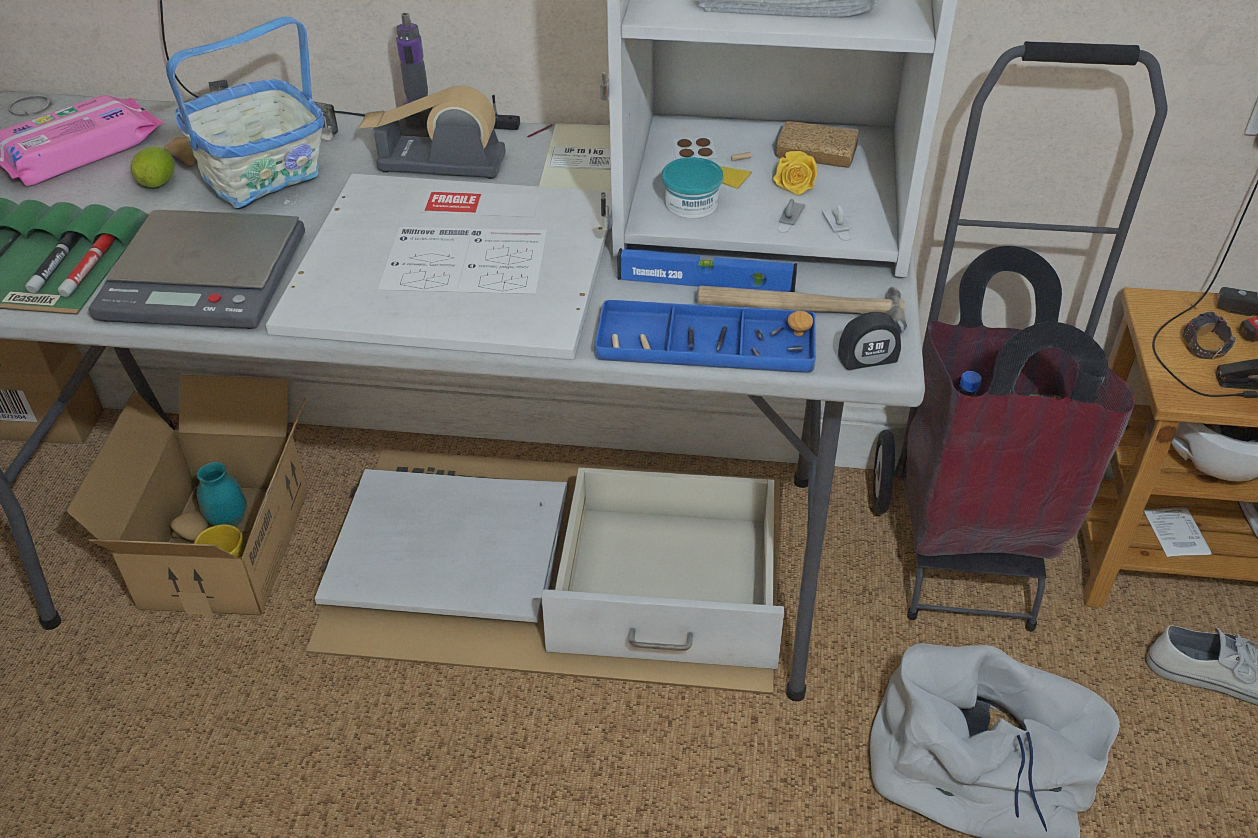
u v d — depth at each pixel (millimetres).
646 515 2304
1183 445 1984
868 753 1950
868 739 1968
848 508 2339
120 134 1887
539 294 1606
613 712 2008
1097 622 2137
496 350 1540
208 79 2026
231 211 1784
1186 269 2045
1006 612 2113
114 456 2129
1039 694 1906
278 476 2206
